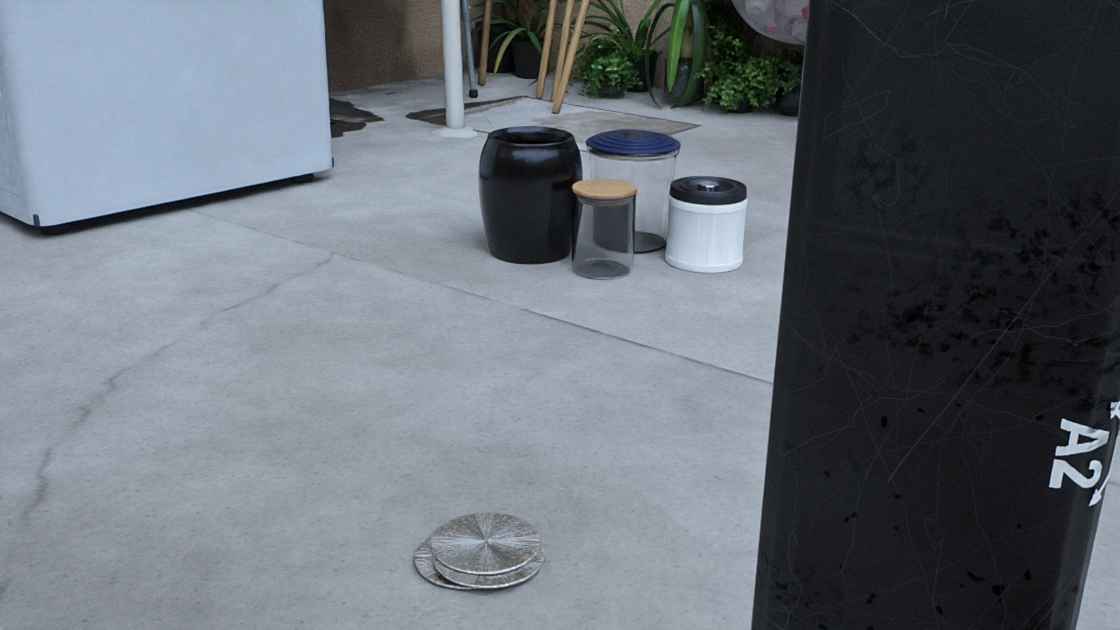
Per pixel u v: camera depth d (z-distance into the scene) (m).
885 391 0.128
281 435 1.280
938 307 0.122
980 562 0.130
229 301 1.673
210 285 1.736
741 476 1.209
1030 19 0.110
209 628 0.955
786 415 0.135
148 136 1.996
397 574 1.031
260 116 2.152
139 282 1.743
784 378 0.134
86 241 1.928
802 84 0.124
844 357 0.129
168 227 2.011
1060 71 0.110
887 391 0.128
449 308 1.660
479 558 1.028
